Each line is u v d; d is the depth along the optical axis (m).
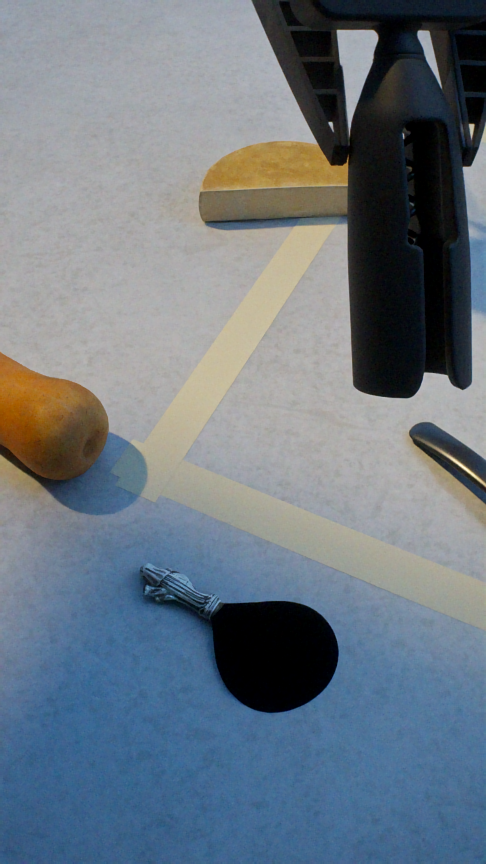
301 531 0.491
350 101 0.771
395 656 0.442
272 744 0.415
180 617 0.460
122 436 0.537
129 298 0.614
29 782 0.404
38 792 0.401
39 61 0.839
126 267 0.634
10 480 0.518
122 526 0.497
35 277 0.631
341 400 0.550
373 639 0.449
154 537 0.492
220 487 0.511
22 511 0.504
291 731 0.419
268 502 0.504
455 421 0.537
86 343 0.587
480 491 0.504
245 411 0.547
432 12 0.271
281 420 0.542
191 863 0.379
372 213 0.284
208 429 0.539
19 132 0.756
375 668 0.438
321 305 0.604
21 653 0.448
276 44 0.313
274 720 0.423
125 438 0.536
